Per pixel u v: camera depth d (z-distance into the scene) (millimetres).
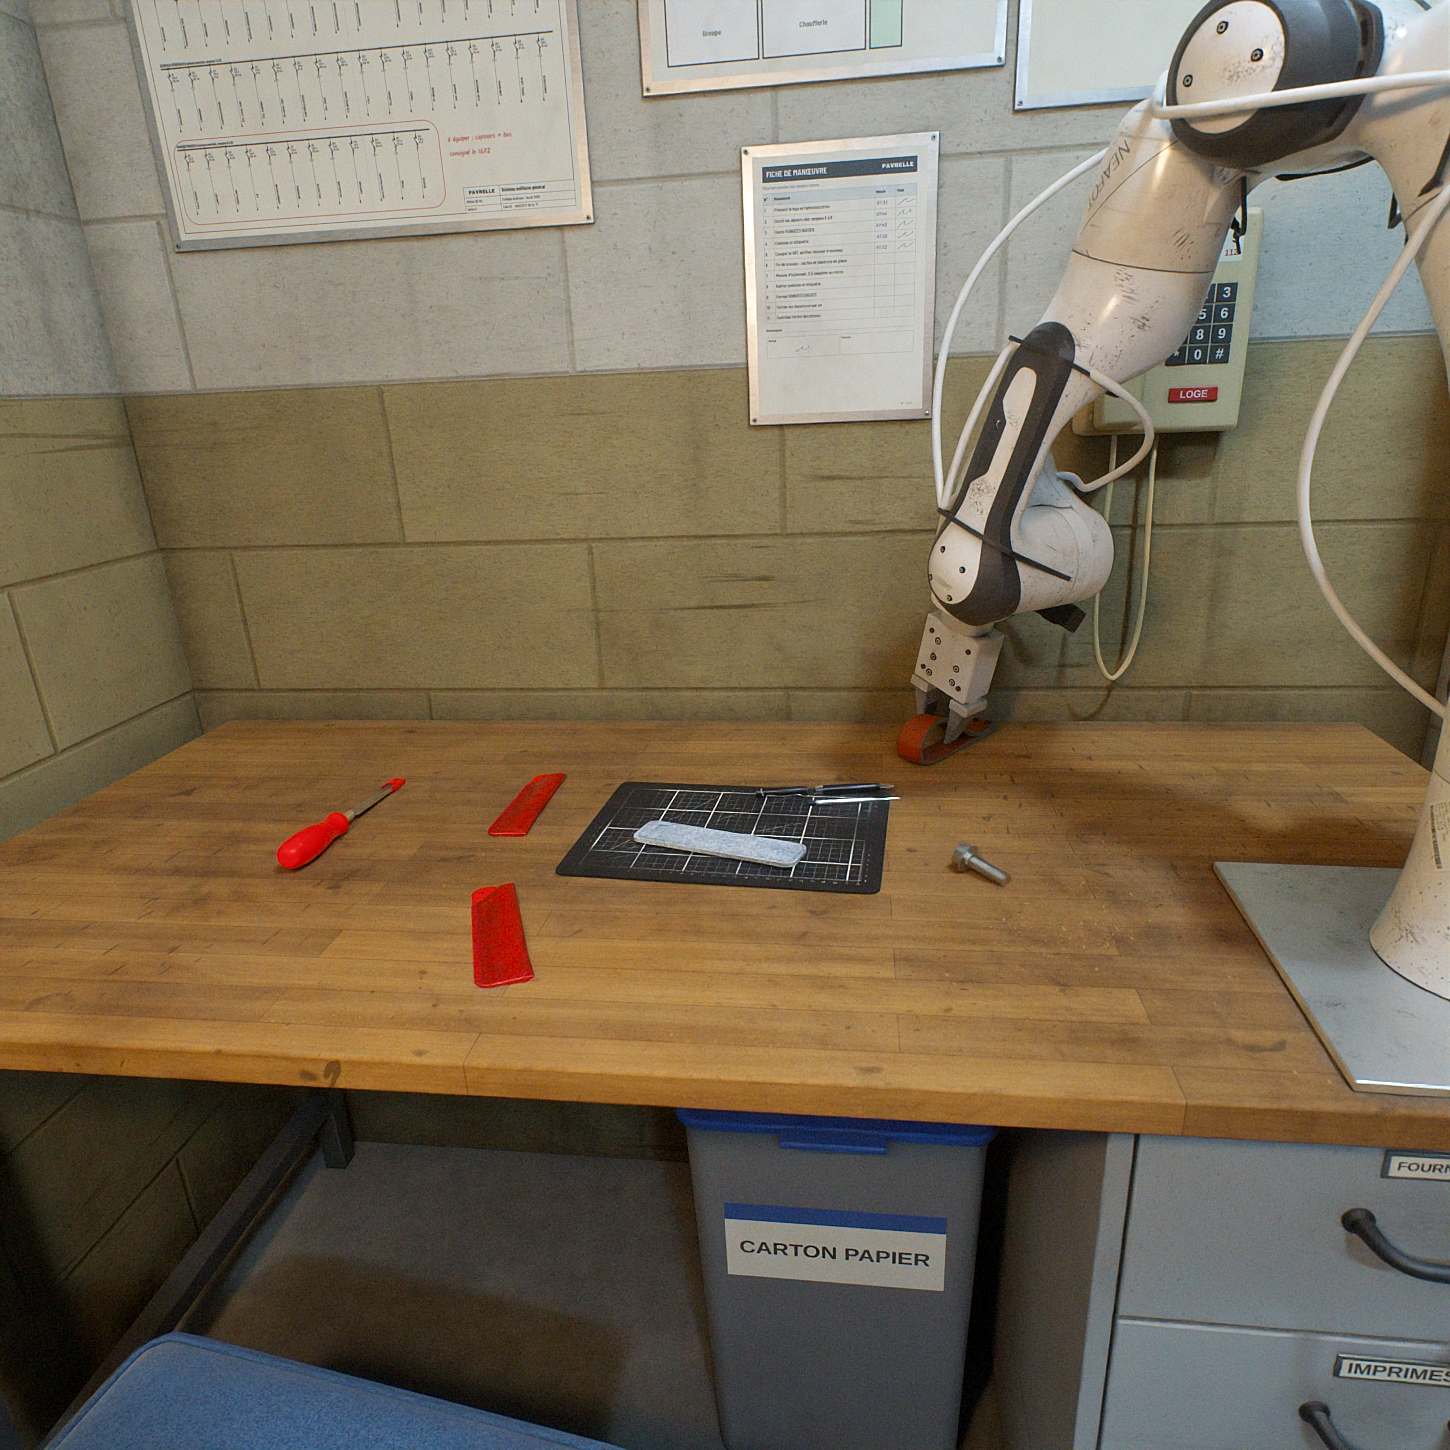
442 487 1231
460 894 865
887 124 1034
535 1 1032
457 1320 1308
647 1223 1447
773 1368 1059
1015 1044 639
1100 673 1204
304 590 1303
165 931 825
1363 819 929
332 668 1338
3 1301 1073
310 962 770
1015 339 784
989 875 840
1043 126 1016
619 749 1197
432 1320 1310
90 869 944
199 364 1217
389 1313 1322
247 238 1153
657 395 1159
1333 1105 575
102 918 851
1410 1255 648
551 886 871
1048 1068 616
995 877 836
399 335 1174
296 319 1183
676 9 1018
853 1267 987
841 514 1178
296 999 723
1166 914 783
